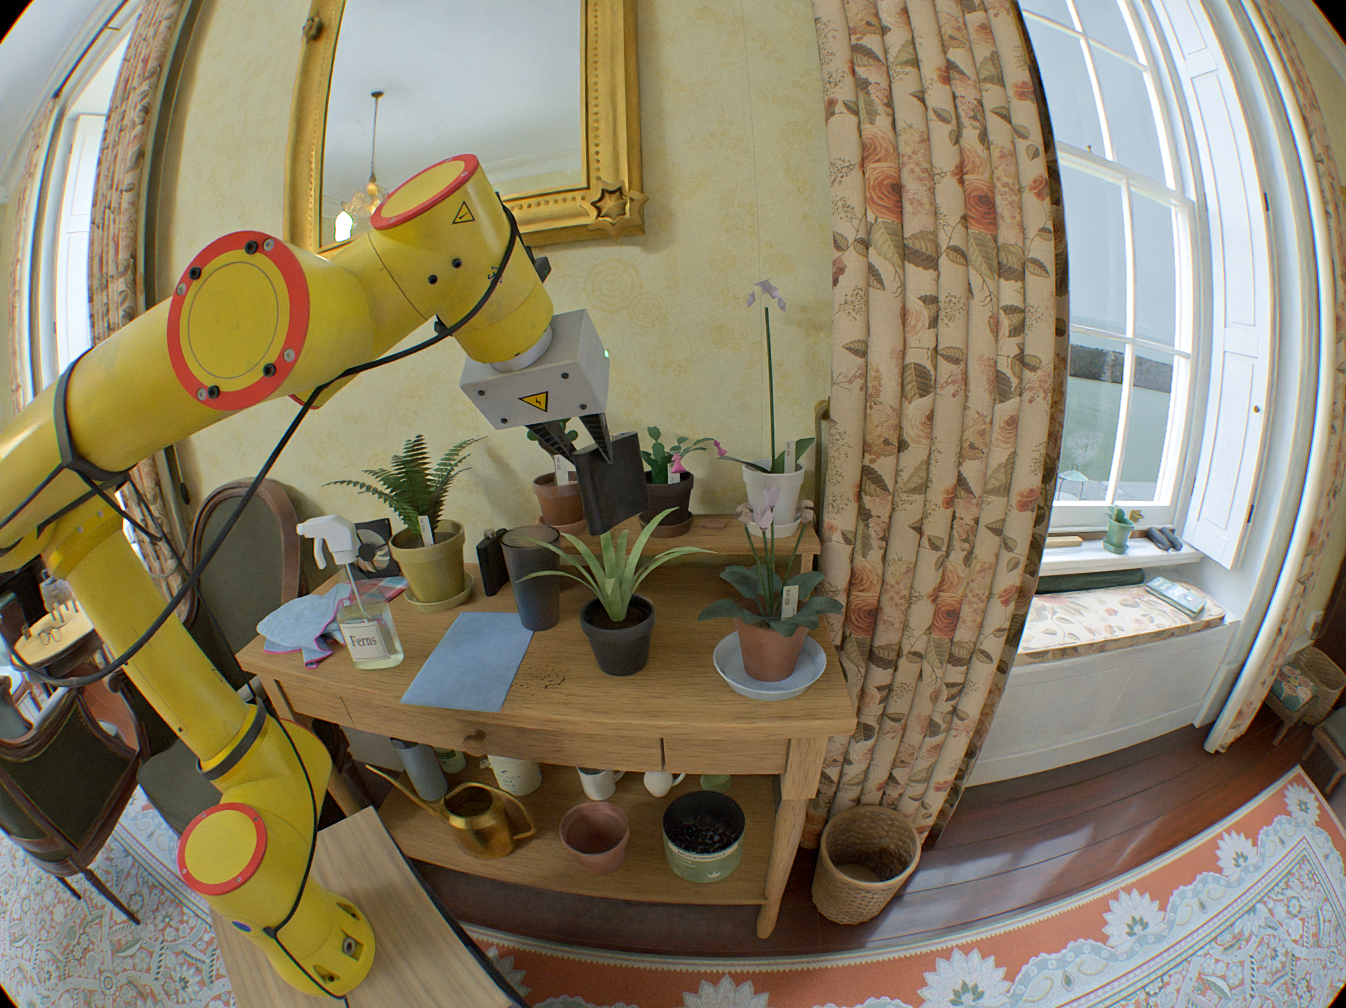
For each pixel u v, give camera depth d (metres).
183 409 0.158
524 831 0.925
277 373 0.161
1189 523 1.138
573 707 0.585
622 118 0.637
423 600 0.801
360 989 0.292
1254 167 0.460
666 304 0.802
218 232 0.767
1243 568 0.903
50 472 0.121
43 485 0.114
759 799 1.005
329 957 0.286
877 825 0.933
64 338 1.016
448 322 0.314
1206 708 0.990
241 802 0.311
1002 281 0.573
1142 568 1.293
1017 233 0.536
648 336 0.824
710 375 0.839
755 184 0.713
